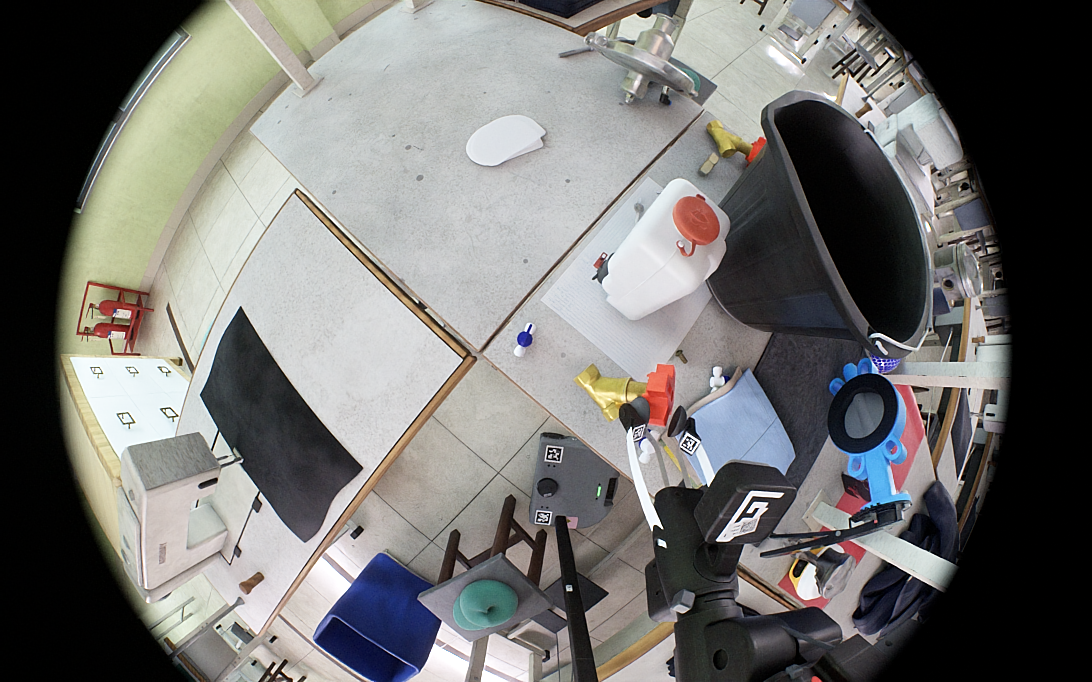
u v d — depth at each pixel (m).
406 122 0.451
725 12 1.286
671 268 0.264
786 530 0.419
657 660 0.409
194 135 0.934
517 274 0.439
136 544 0.152
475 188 0.444
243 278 0.443
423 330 0.437
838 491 0.420
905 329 0.183
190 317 1.204
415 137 0.450
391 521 1.160
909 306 0.191
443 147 0.448
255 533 0.423
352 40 0.468
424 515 1.162
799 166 0.293
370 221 0.444
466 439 1.174
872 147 0.183
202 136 0.998
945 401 0.533
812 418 0.423
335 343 0.437
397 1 1.294
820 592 0.256
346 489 0.428
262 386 0.425
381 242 0.442
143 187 0.779
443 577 0.816
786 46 1.233
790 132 0.237
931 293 0.168
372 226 0.443
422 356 0.435
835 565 0.256
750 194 0.259
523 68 0.455
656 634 0.430
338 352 0.436
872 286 0.260
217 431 0.433
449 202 0.444
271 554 0.421
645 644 0.425
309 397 0.434
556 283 0.438
